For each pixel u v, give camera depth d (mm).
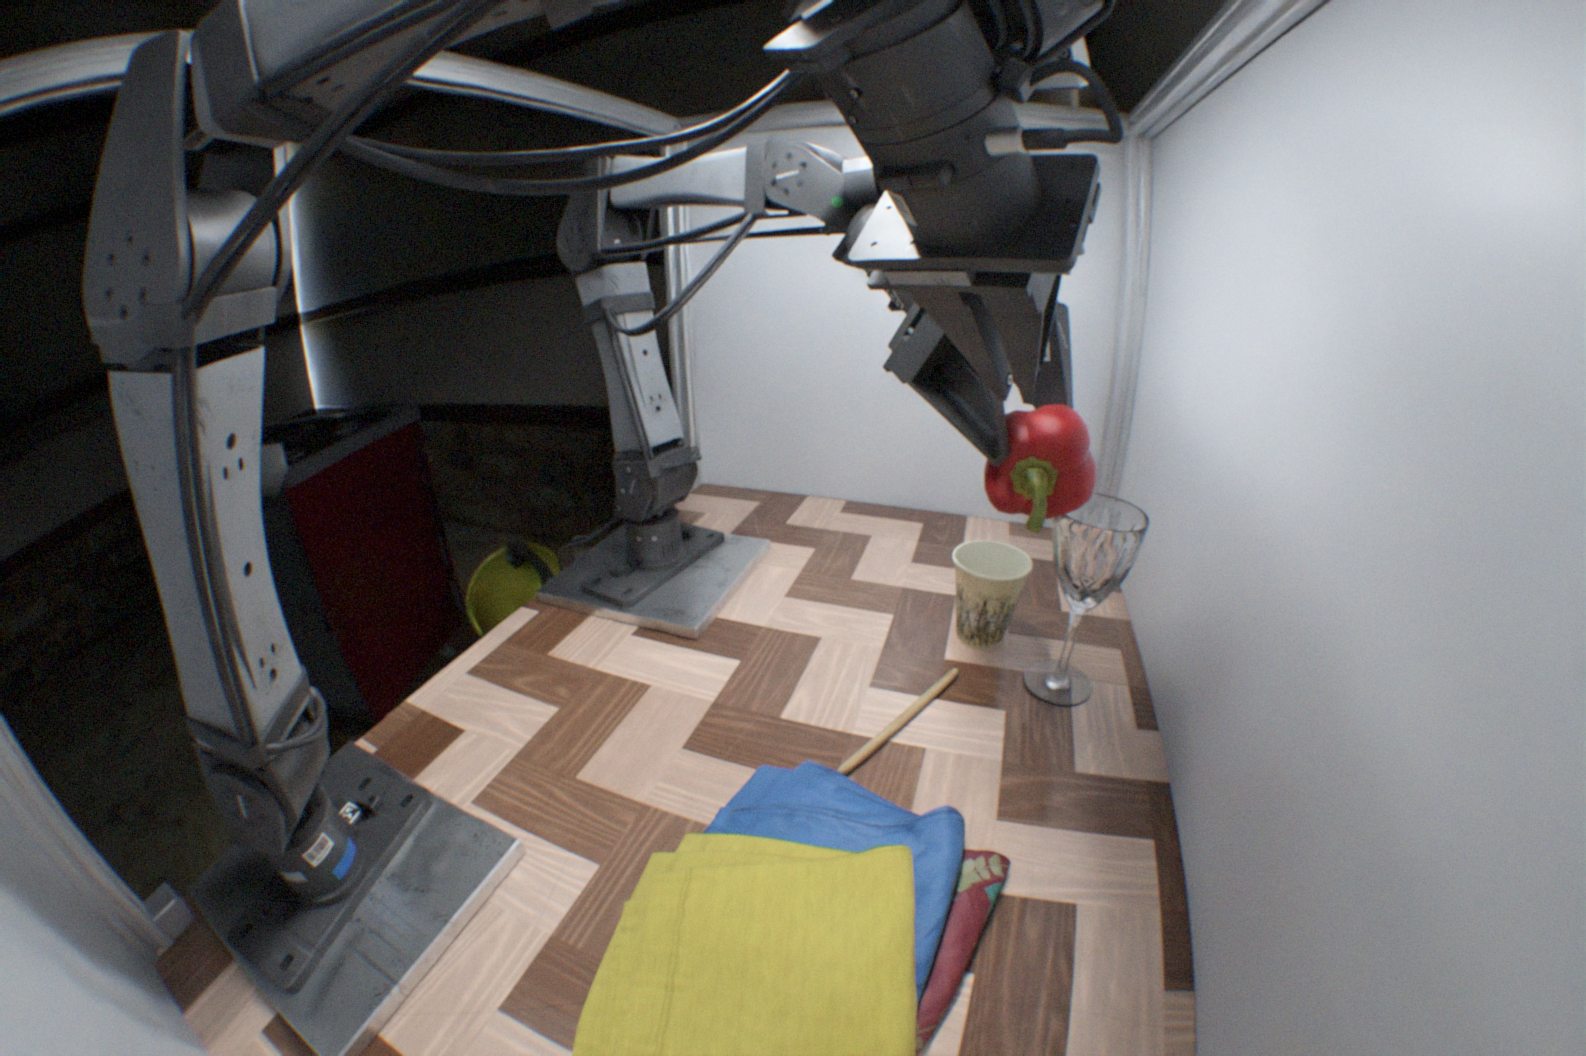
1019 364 265
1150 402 592
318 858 256
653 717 484
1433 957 71
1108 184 587
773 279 799
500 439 2512
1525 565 80
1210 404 407
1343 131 160
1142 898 295
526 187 158
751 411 900
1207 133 351
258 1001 197
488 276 2179
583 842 365
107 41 88
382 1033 211
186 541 158
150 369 130
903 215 216
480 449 2598
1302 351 250
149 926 187
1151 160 530
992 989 259
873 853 317
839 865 315
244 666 197
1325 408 227
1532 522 77
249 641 199
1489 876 63
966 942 279
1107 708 467
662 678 532
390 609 1460
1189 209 429
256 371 180
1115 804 371
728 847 347
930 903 294
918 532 802
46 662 1333
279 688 225
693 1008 244
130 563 1883
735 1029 233
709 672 540
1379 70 109
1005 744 442
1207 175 370
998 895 318
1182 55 308
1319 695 208
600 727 472
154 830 935
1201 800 315
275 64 101
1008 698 492
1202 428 425
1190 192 420
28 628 1239
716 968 261
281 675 228
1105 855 332
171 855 890
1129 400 670
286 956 219
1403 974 82
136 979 136
